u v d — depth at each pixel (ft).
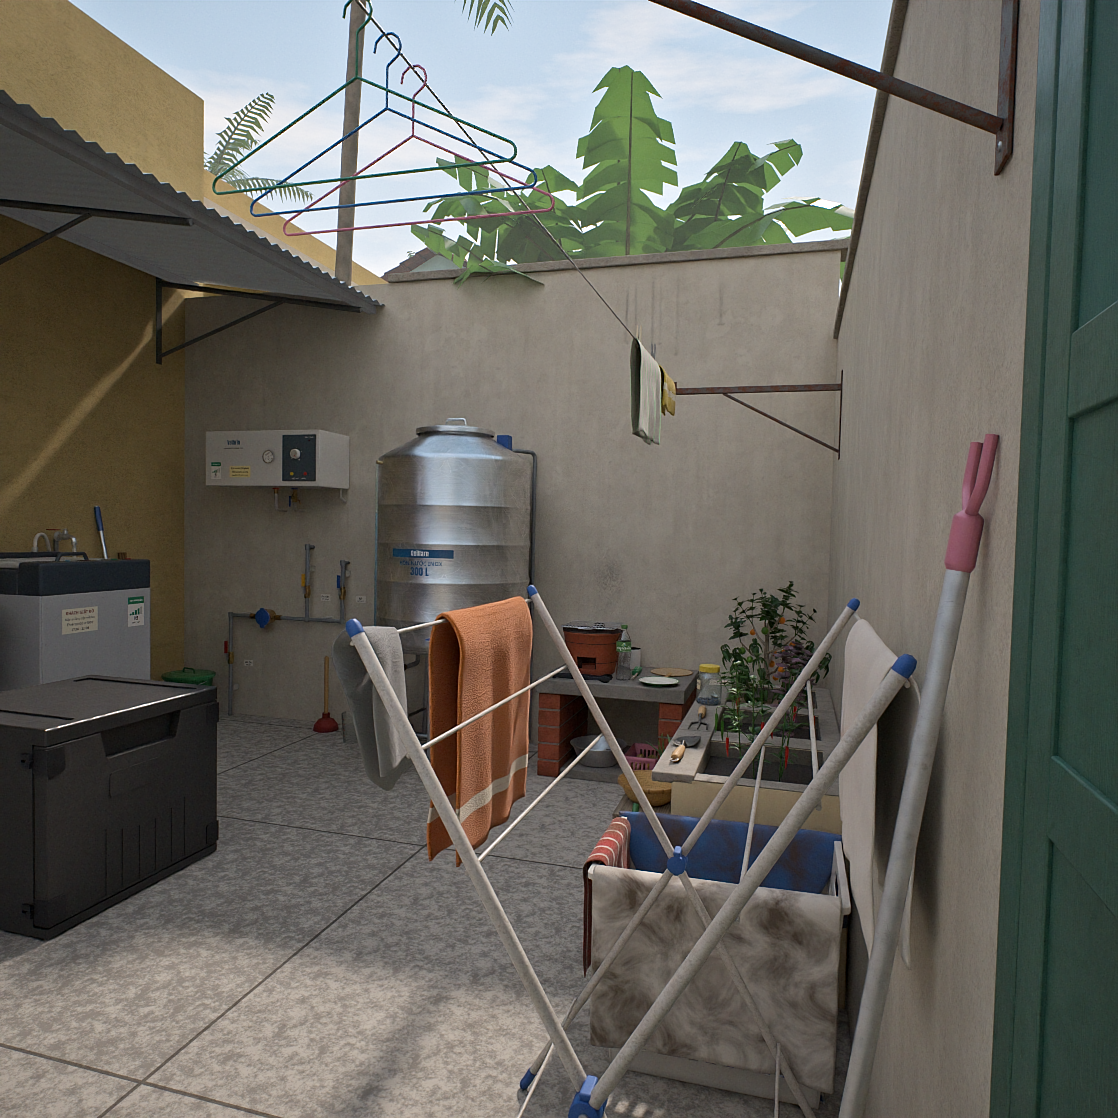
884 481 4.774
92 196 10.259
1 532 11.883
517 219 17.295
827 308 12.001
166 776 8.055
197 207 9.833
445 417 13.812
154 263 13.960
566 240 18.935
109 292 13.587
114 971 6.428
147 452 14.494
